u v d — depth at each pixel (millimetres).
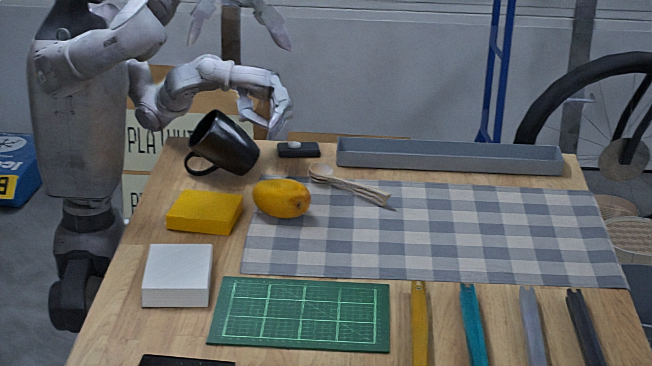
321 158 2055
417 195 1923
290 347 1489
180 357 1466
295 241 1759
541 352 1462
